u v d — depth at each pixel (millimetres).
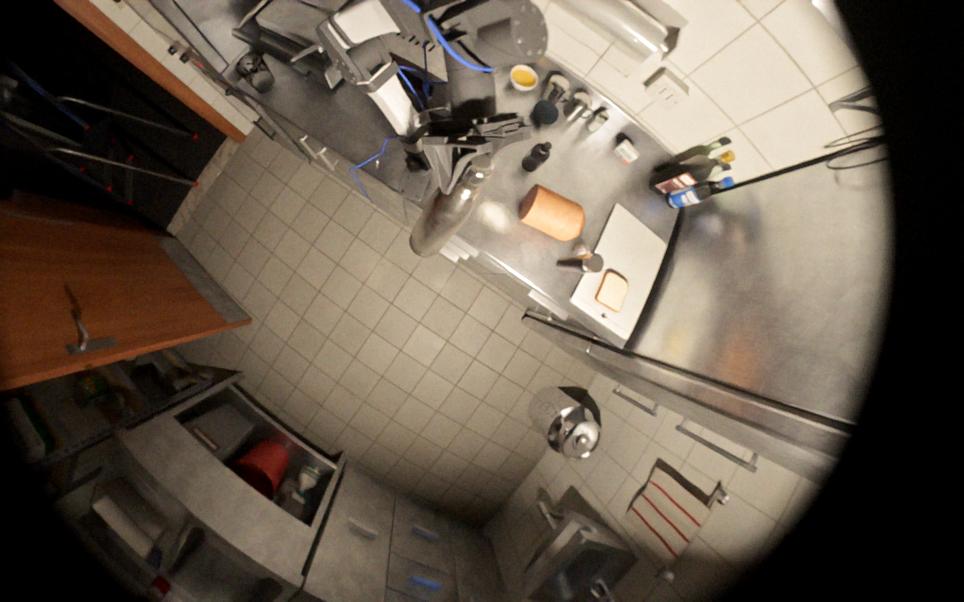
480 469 1442
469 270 1613
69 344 482
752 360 344
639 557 592
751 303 403
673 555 478
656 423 960
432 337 1552
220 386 1221
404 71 762
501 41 209
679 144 651
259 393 1454
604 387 1421
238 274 1552
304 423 1443
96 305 664
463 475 1433
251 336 1503
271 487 1065
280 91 768
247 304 1530
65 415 721
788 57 280
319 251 1594
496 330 1571
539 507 1018
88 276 713
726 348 412
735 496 481
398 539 978
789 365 272
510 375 1535
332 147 747
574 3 450
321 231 1611
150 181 1606
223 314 1312
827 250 278
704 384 418
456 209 385
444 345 1549
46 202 833
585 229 742
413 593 717
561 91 712
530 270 720
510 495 1416
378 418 1471
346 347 1524
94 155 944
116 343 633
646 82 577
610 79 648
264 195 1627
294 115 757
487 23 211
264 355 1492
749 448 458
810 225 327
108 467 554
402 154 751
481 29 219
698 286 572
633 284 714
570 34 609
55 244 649
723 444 633
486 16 204
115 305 744
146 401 959
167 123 1675
